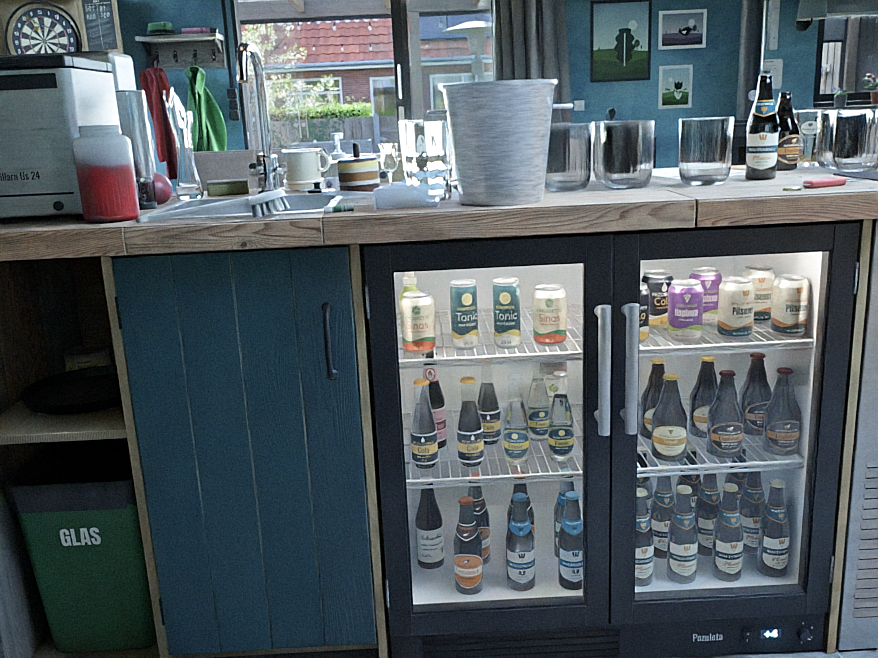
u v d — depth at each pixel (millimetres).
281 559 1614
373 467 1576
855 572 1661
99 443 1969
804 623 1694
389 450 1563
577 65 6068
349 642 1664
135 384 1517
